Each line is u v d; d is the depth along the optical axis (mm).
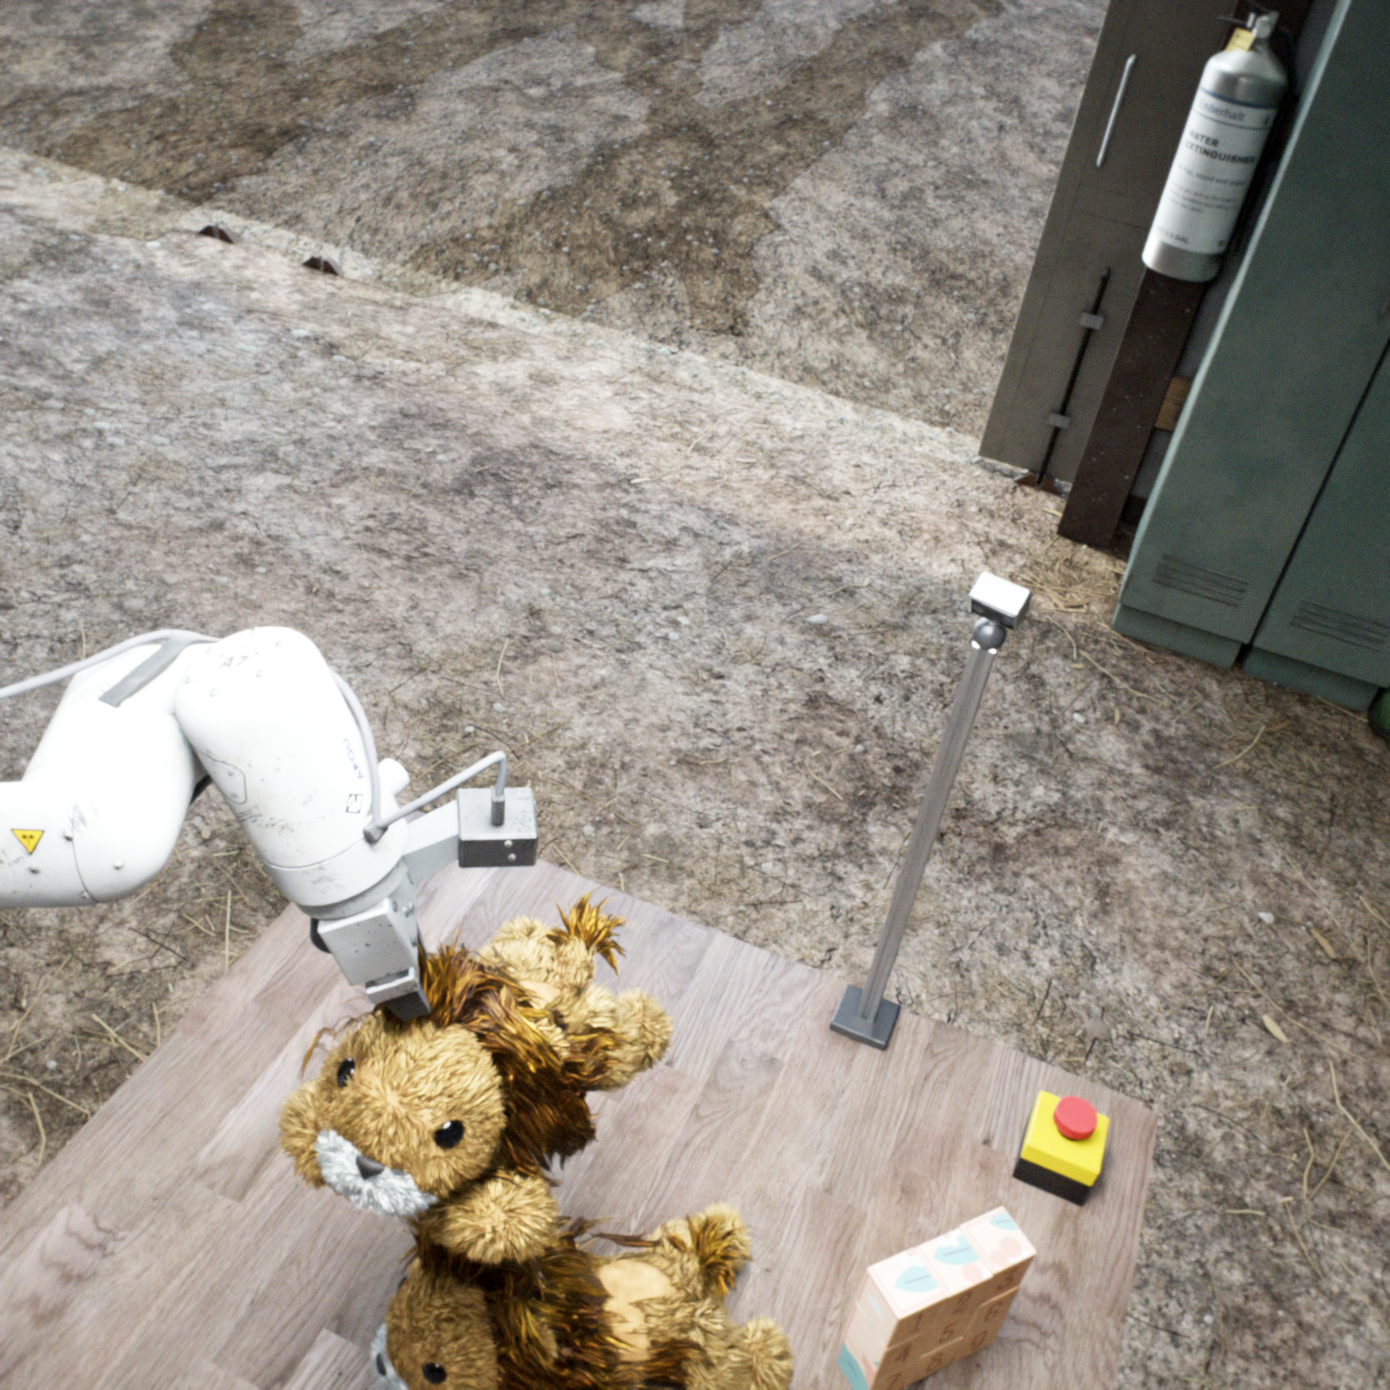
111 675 713
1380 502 3222
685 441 4166
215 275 4606
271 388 4062
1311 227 2978
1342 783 3298
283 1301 1159
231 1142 1265
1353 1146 2467
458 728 3005
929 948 2696
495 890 1550
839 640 3467
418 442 3937
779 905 2729
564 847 2770
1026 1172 1341
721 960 1517
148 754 682
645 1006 1083
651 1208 1273
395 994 792
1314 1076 2581
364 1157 829
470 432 4024
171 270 4588
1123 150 3706
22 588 3170
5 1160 2091
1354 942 2877
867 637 3494
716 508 3885
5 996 2316
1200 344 3820
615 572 3563
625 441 4113
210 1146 1259
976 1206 1323
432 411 4090
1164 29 3527
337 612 3266
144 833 663
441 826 774
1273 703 3520
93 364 4024
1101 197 3786
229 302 4464
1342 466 3211
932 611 3630
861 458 4240
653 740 3065
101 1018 2309
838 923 2713
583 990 1048
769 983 1501
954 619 3615
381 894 760
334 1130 853
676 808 2904
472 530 3622
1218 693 3520
